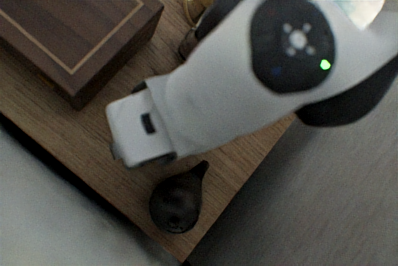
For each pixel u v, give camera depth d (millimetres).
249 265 495
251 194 676
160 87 304
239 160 550
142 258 415
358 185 434
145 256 450
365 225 373
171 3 543
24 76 472
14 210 203
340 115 301
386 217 358
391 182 391
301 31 211
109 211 612
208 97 240
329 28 220
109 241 349
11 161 332
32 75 475
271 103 216
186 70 262
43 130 472
